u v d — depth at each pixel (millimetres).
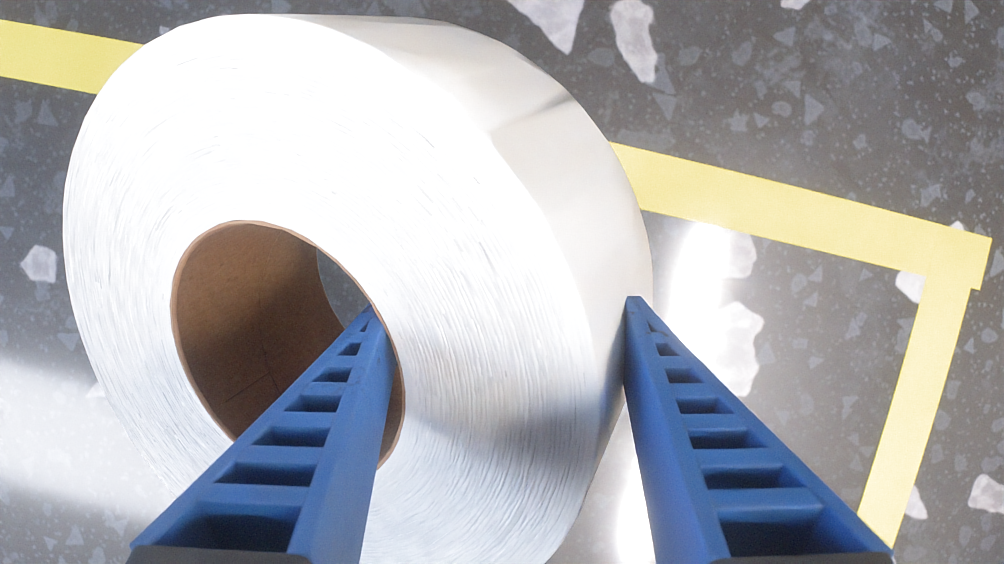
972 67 287
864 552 76
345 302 292
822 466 303
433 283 120
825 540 84
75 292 167
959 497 306
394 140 113
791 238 293
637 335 123
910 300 296
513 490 130
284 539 90
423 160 112
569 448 121
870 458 303
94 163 146
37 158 283
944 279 295
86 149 146
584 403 116
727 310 295
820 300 296
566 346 114
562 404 118
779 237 292
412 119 110
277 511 87
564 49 284
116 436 296
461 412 128
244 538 90
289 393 108
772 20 284
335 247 126
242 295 175
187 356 158
